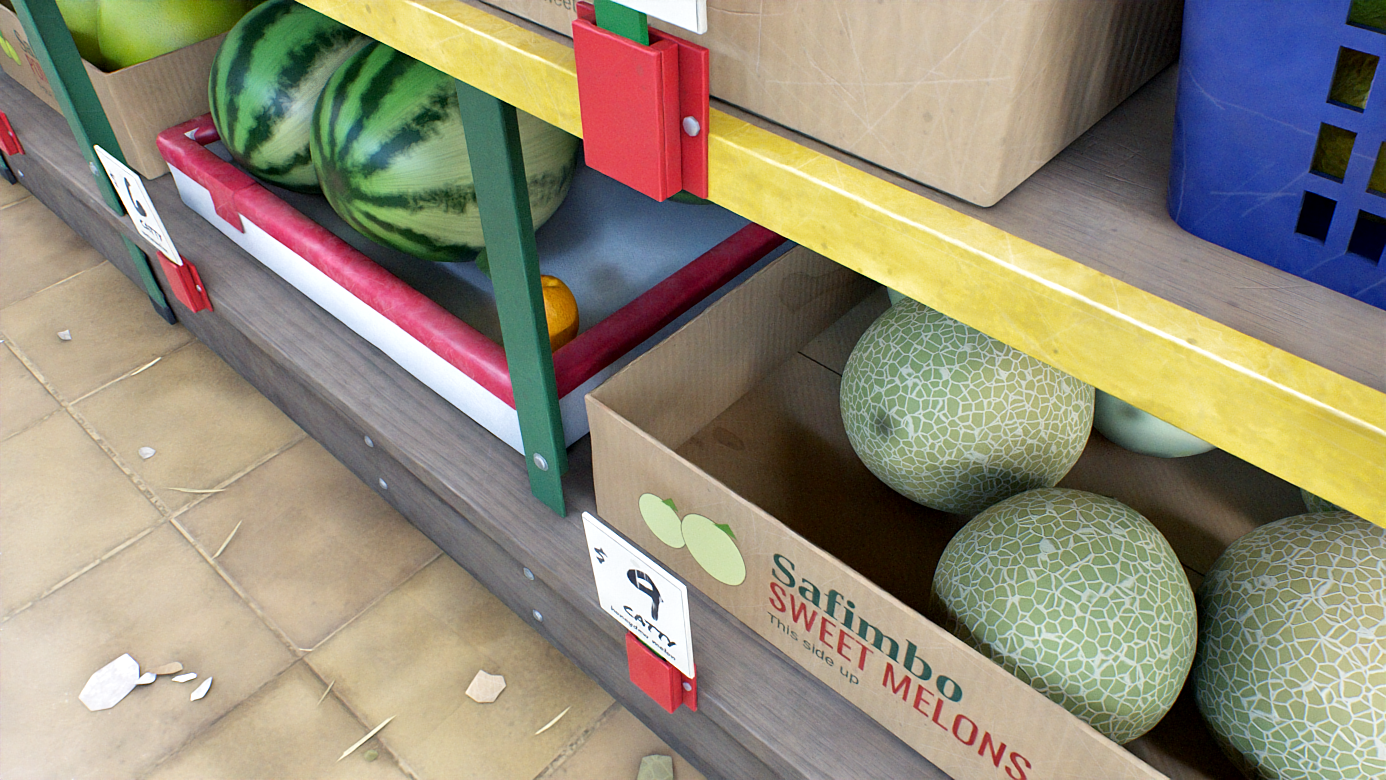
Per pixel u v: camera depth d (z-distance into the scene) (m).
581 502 0.679
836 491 0.673
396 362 0.784
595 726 0.701
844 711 0.566
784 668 0.586
